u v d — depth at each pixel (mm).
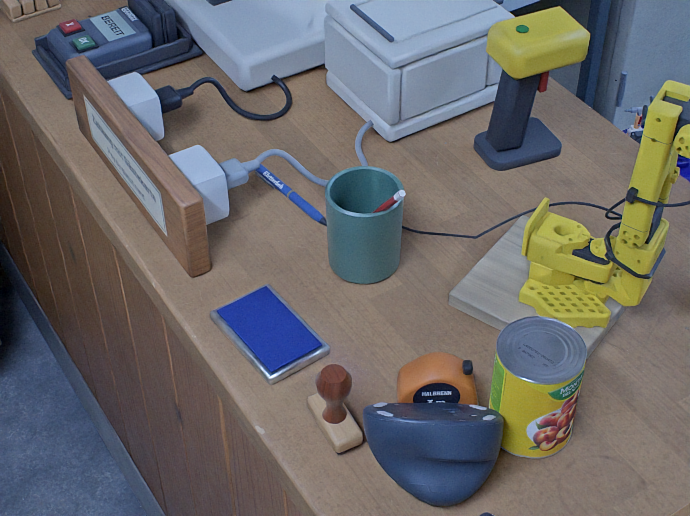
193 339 1110
